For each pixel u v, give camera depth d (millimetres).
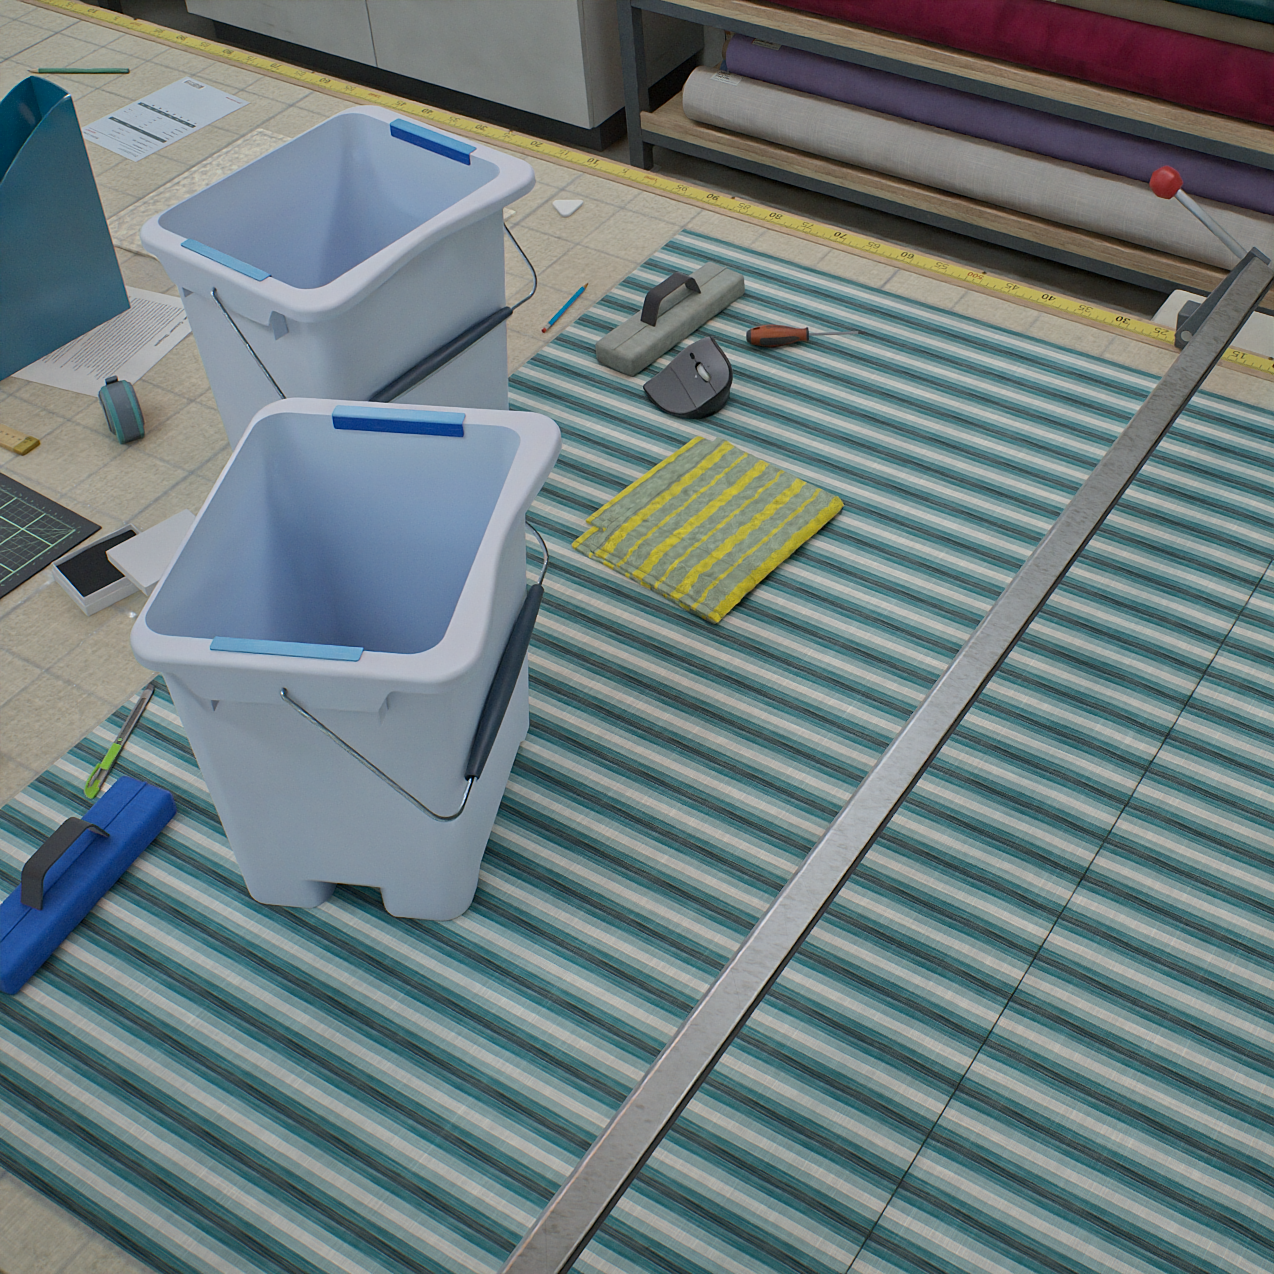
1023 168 3927
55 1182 1489
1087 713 1849
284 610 1763
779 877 1703
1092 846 1723
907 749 1604
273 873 1661
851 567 2022
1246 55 3550
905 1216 1450
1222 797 1764
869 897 1684
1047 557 1787
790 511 2071
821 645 1931
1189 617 1950
